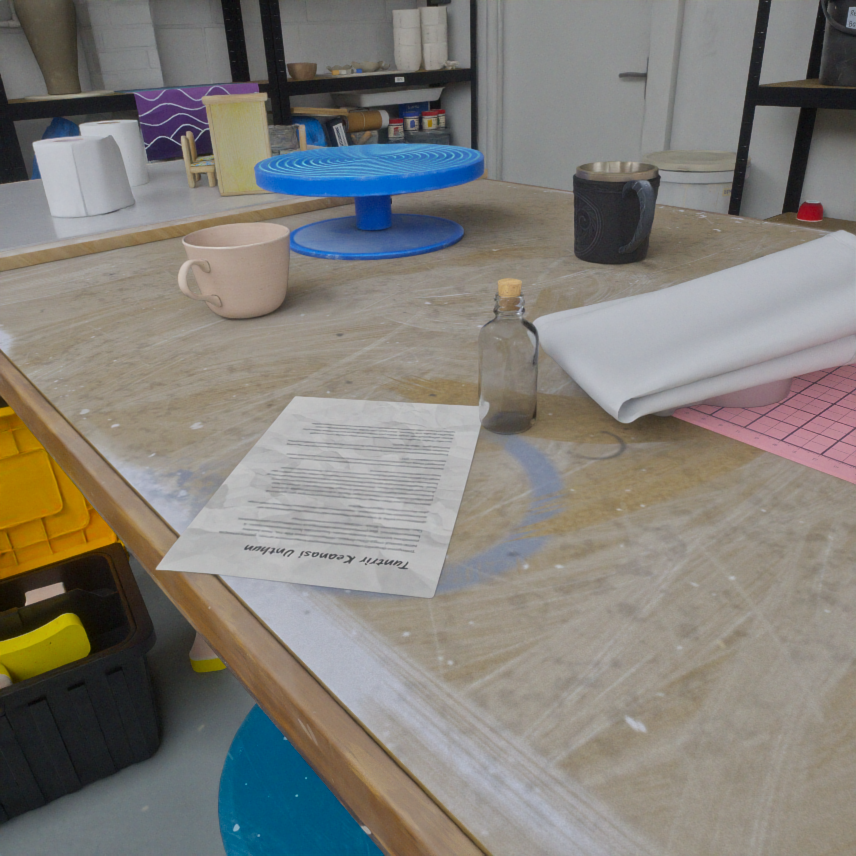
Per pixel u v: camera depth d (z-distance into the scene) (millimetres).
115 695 1237
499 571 373
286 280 735
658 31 2709
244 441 505
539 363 606
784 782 262
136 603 1303
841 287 473
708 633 329
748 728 283
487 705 298
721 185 2430
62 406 565
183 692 1491
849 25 1942
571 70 3166
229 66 3154
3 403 2767
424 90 3433
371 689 308
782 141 2549
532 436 496
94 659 1185
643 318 501
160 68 2844
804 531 392
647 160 2517
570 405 536
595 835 248
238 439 507
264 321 722
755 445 473
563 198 1209
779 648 319
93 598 1314
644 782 265
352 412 537
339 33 3428
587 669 313
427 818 256
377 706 300
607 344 488
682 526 400
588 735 283
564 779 267
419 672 315
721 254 878
